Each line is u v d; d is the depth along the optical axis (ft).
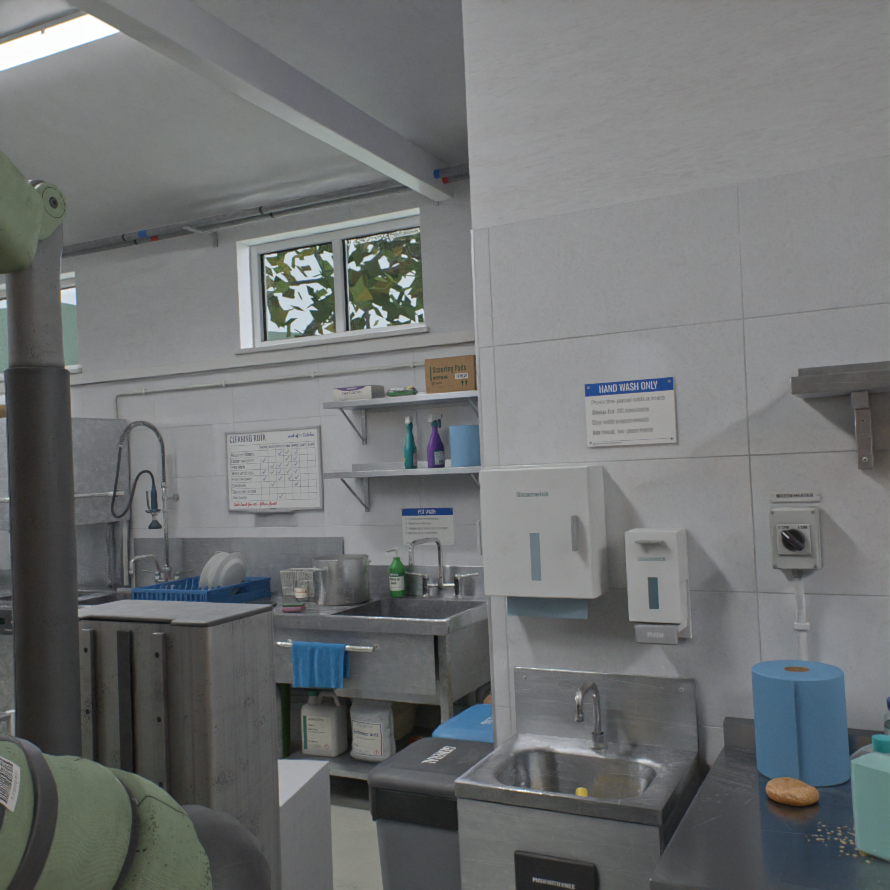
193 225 16.462
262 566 16.543
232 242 16.937
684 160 6.695
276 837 2.944
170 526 17.636
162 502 17.727
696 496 6.646
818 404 6.274
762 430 6.438
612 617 6.935
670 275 6.727
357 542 15.706
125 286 18.158
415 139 14.130
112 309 18.321
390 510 15.406
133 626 2.839
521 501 6.830
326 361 15.983
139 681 2.827
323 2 11.161
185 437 17.457
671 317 6.725
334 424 15.913
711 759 6.610
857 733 6.100
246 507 16.745
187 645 2.737
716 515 6.583
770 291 6.413
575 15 7.070
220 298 17.073
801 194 6.322
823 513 6.263
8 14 11.742
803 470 6.319
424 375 15.100
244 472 16.763
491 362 7.384
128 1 8.608
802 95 6.334
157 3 8.949
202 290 17.269
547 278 7.162
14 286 2.551
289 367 16.347
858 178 6.163
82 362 18.706
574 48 7.074
